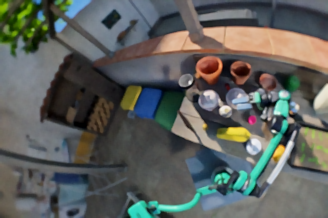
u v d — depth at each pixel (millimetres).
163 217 1025
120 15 2184
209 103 486
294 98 288
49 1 435
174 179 1222
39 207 991
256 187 166
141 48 943
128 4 2225
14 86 809
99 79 1952
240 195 396
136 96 1433
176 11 2866
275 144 175
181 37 689
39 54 1098
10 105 776
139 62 1069
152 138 1658
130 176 1576
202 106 516
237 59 466
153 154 1534
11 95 778
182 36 688
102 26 1966
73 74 1501
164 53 739
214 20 680
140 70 1265
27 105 1091
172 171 1284
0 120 589
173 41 716
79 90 1860
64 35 1380
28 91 1076
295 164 188
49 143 1537
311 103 217
